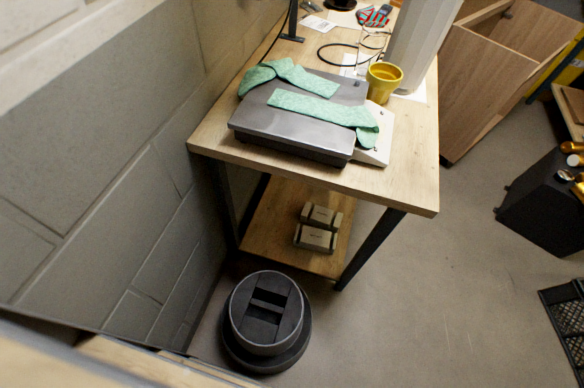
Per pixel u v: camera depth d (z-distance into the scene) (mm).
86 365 186
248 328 928
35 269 407
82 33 373
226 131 740
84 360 193
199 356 1211
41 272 420
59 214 420
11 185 343
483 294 1455
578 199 1359
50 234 417
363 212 1692
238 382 776
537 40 1761
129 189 557
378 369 1230
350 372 1216
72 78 378
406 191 669
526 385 1232
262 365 1039
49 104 359
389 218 770
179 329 1055
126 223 579
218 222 1140
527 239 1663
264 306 971
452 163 1981
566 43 1620
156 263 746
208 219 1024
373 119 685
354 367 1228
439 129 1786
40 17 320
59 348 204
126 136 508
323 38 1063
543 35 1726
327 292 1407
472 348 1304
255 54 964
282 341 915
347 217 1466
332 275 1285
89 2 371
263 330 927
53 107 365
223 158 719
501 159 2042
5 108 313
